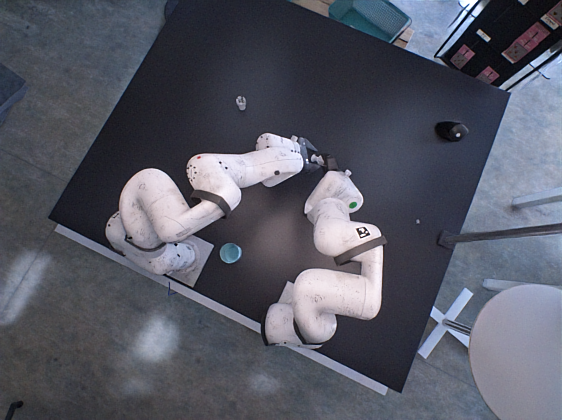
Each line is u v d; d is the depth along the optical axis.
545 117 2.199
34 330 1.941
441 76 1.301
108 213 1.196
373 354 1.112
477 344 1.249
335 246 0.624
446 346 1.933
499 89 1.292
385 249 1.176
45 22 2.316
